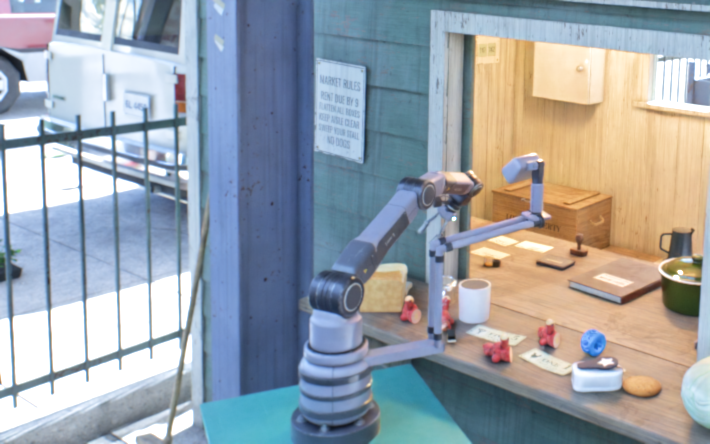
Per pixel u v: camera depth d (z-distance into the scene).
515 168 2.235
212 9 2.539
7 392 3.270
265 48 2.651
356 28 2.877
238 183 2.550
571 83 4.598
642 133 4.563
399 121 2.807
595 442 2.495
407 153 2.805
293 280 2.836
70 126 6.041
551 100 4.868
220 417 2.137
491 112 4.853
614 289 2.744
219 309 2.654
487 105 4.818
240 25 2.572
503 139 4.970
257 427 2.101
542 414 2.596
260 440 2.046
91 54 5.890
